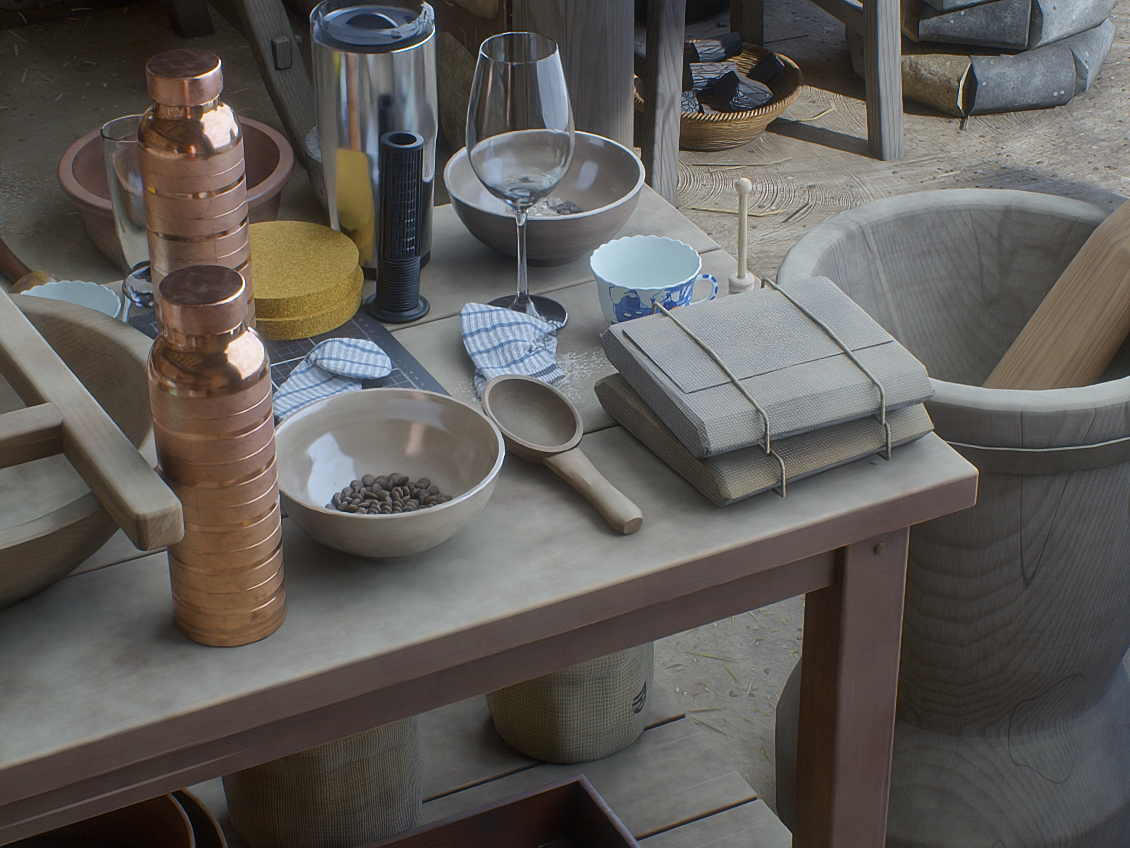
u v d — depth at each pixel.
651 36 3.375
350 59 1.977
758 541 1.780
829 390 1.804
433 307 2.050
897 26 3.523
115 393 1.810
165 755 1.685
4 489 1.804
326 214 3.443
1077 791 2.266
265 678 1.648
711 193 3.532
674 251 2.013
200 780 1.709
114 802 1.684
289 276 2.008
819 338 1.863
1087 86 3.728
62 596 1.724
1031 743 2.240
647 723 2.310
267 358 1.602
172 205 1.862
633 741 2.271
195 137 1.838
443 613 1.706
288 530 1.788
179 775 1.698
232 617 1.663
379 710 1.751
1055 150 3.637
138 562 1.757
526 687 2.222
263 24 3.497
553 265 2.104
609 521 1.781
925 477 1.840
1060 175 3.571
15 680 1.648
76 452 1.635
